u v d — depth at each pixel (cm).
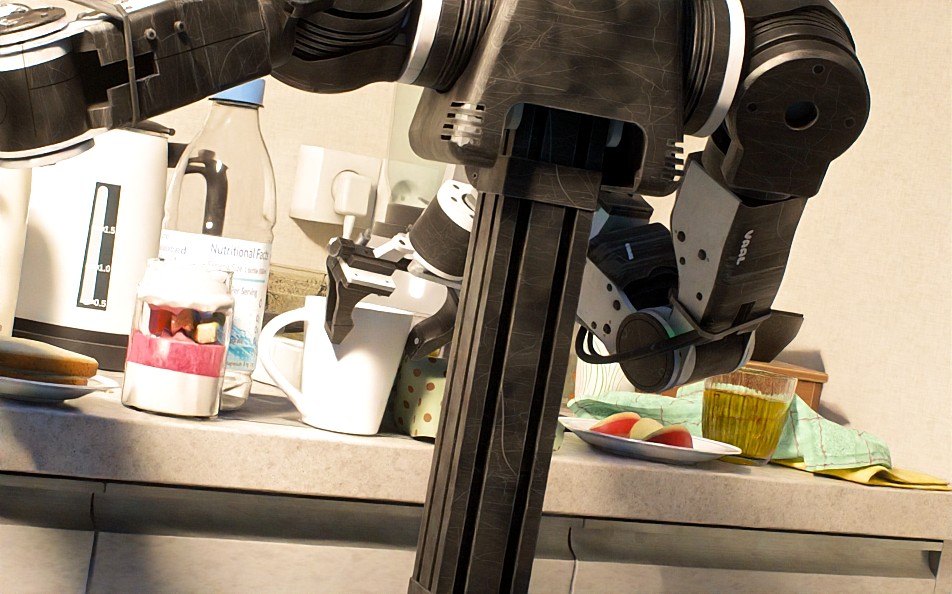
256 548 192.1
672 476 215.0
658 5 156.1
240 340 195.7
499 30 153.7
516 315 158.4
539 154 158.7
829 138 162.9
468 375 158.9
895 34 260.9
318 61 154.1
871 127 262.2
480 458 159.5
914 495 234.7
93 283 217.5
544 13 154.2
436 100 159.5
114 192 218.3
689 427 236.7
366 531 199.8
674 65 156.8
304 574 195.2
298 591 195.0
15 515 179.6
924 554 242.1
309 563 195.3
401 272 239.8
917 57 258.2
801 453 234.7
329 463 192.8
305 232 261.3
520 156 157.7
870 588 235.6
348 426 197.3
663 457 219.2
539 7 154.1
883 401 256.8
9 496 180.0
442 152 156.4
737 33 159.2
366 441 195.2
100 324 217.9
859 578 234.5
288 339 237.9
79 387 179.8
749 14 162.0
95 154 218.0
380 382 197.7
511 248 158.0
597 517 214.9
